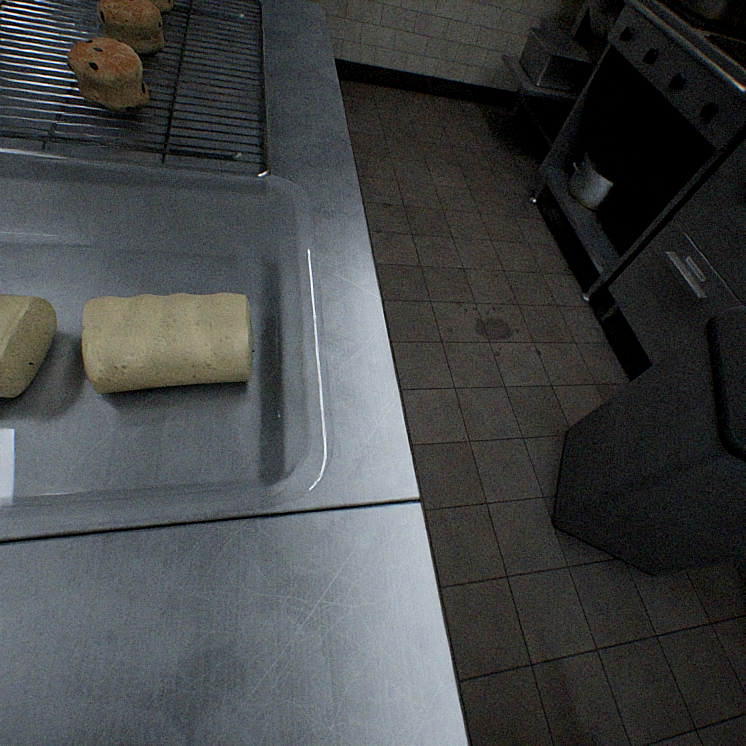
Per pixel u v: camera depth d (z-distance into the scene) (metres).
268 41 0.618
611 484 1.059
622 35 1.592
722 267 1.290
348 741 0.209
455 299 1.719
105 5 0.450
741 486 0.829
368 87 2.594
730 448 0.768
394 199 2.008
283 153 0.472
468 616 1.078
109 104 0.410
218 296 0.294
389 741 0.212
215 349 0.274
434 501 1.227
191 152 0.432
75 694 0.197
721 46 1.302
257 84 0.543
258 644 0.223
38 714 0.191
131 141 0.404
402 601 0.249
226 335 0.278
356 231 0.425
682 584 1.253
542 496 1.312
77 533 0.234
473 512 1.234
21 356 0.254
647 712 1.046
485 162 2.399
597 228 1.922
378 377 0.333
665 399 1.007
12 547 0.223
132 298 0.283
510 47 2.577
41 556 0.223
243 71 0.523
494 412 1.449
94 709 0.196
